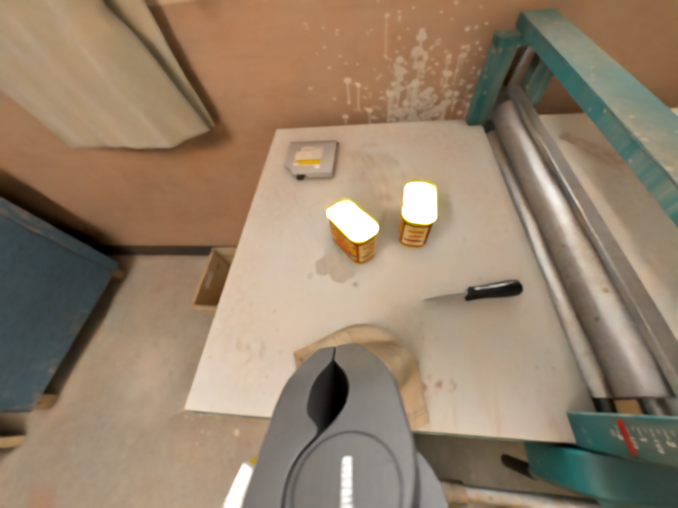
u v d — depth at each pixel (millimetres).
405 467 83
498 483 893
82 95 628
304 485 84
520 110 529
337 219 431
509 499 334
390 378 125
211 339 424
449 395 348
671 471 273
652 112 299
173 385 1178
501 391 345
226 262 1390
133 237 1449
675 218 244
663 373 277
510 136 539
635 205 480
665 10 505
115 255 1638
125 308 1422
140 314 1392
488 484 895
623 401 786
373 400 113
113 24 515
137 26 560
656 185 260
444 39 572
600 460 284
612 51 569
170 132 695
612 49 565
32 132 864
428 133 659
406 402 340
